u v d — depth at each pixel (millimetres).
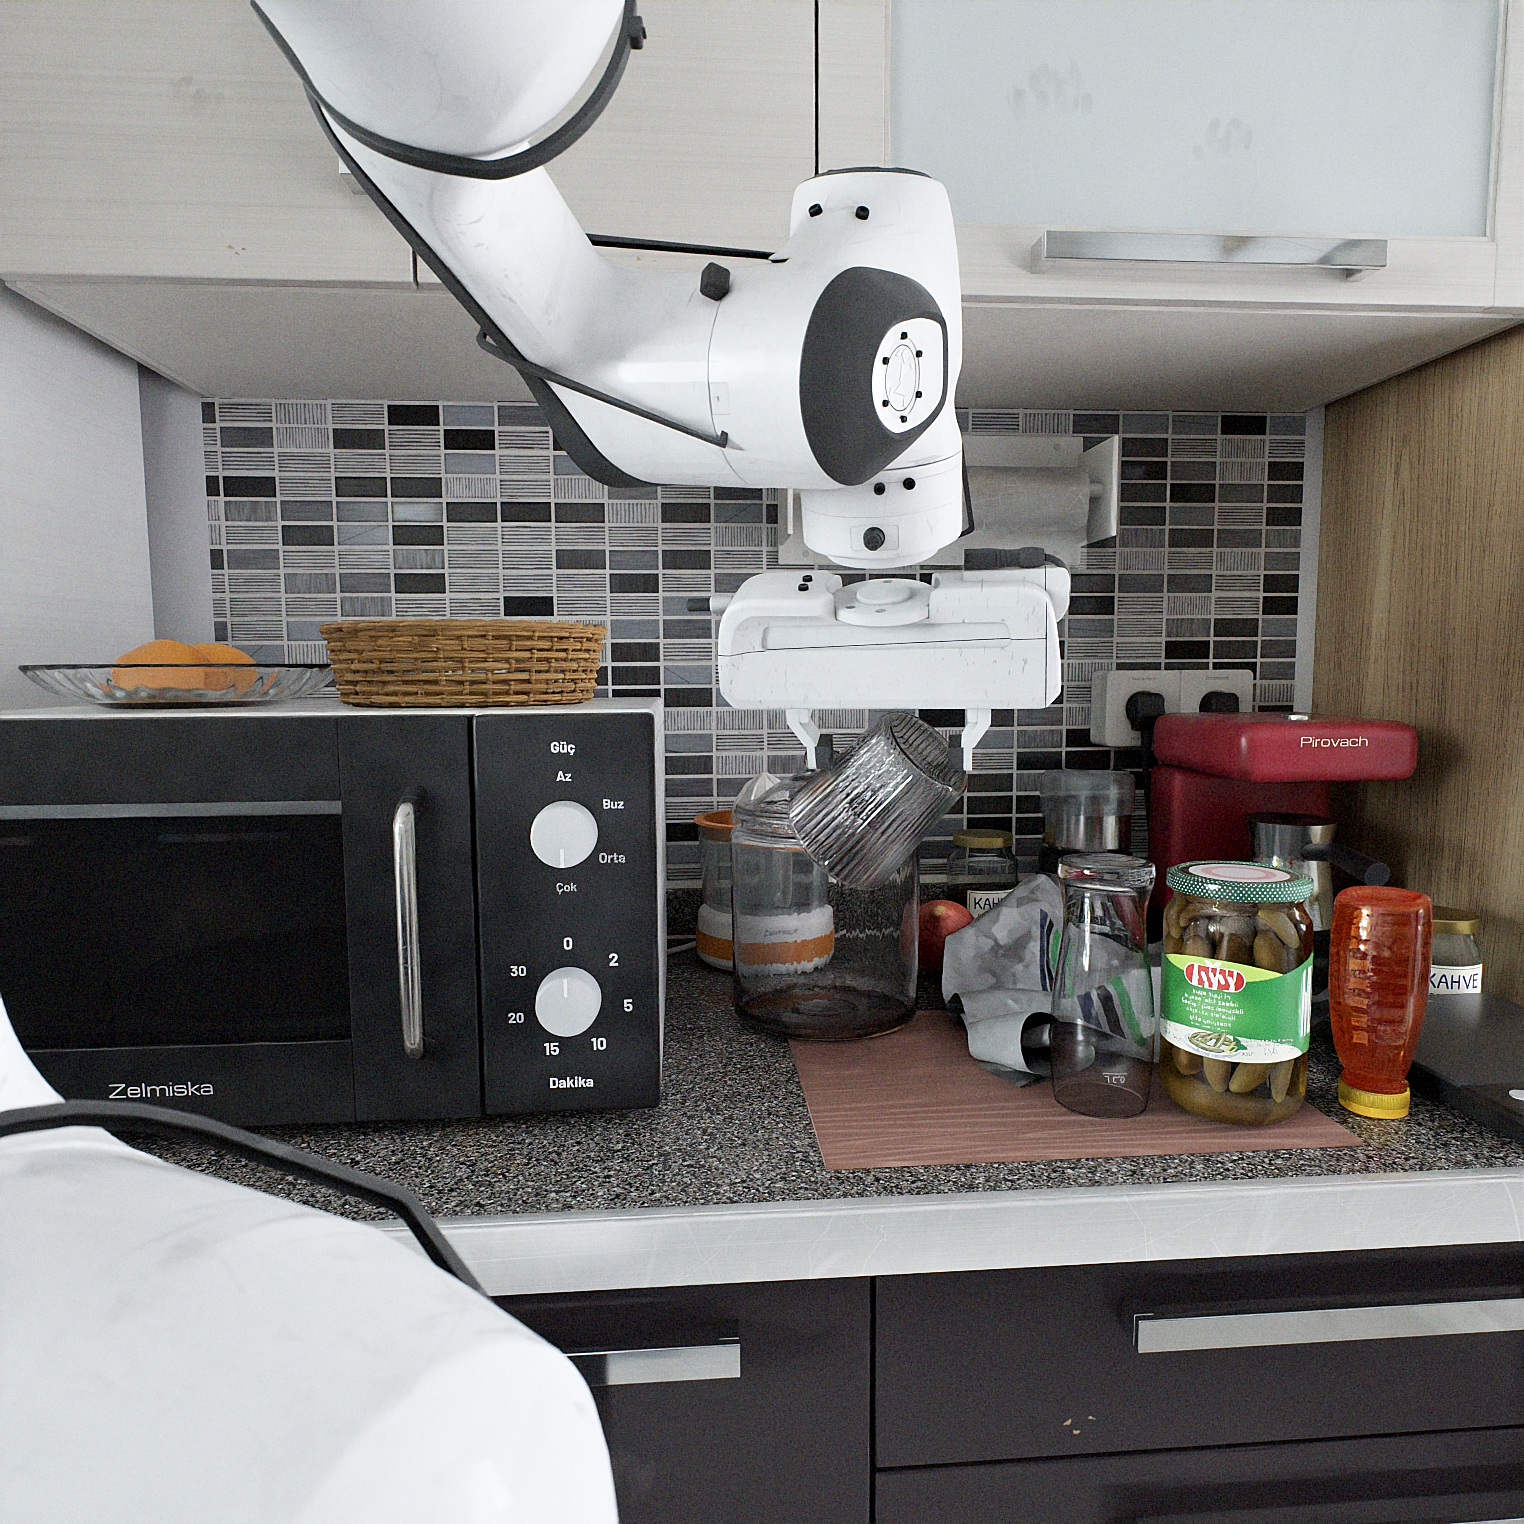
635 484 512
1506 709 906
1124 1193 575
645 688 1126
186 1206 174
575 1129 661
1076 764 1173
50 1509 124
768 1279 558
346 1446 131
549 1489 147
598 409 467
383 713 650
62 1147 202
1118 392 1065
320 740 617
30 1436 131
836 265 426
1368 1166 605
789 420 424
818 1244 558
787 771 1148
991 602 565
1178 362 962
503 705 717
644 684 1126
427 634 685
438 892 632
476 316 426
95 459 938
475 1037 642
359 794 622
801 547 1119
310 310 809
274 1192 583
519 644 706
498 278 399
